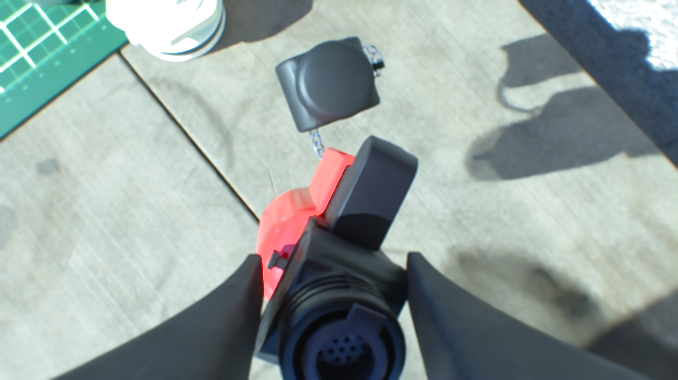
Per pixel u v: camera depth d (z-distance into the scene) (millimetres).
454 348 71
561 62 306
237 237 285
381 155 112
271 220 148
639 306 283
